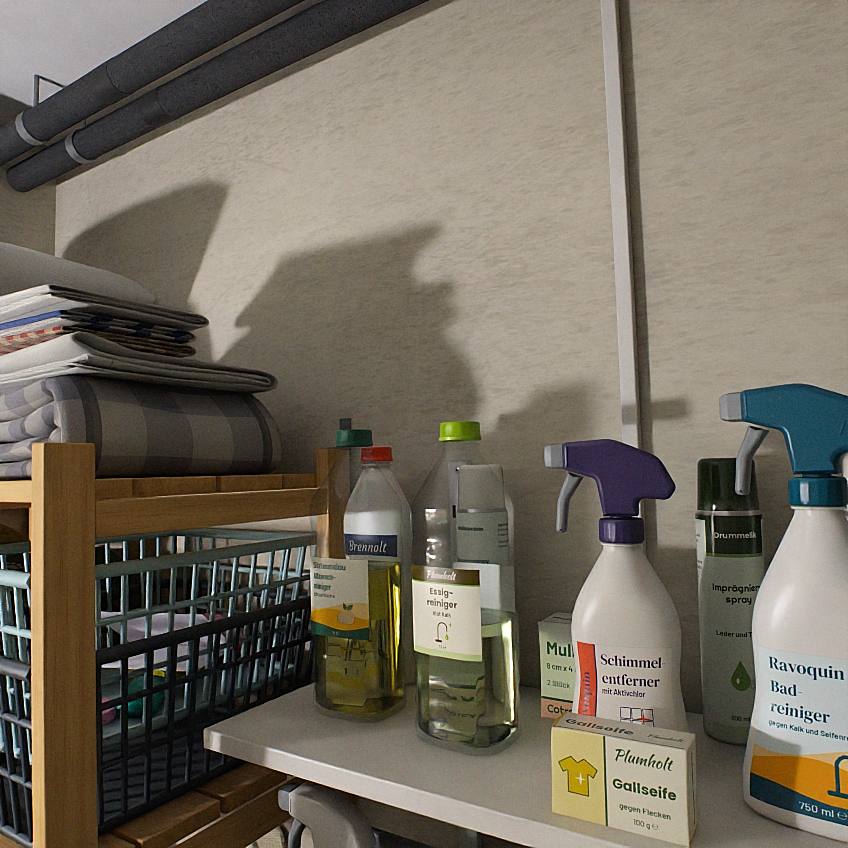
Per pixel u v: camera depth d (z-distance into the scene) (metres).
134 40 0.949
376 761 0.520
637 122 0.665
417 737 0.565
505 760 0.516
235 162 0.985
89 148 1.054
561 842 0.413
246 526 0.942
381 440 0.821
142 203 1.105
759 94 0.605
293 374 0.905
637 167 0.664
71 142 1.060
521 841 0.427
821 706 0.399
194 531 0.964
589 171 0.691
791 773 0.404
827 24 0.576
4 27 0.907
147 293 0.983
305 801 0.595
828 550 0.404
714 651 0.542
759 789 0.418
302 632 0.809
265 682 0.761
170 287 1.056
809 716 0.402
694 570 0.621
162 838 0.602
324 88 0.895
